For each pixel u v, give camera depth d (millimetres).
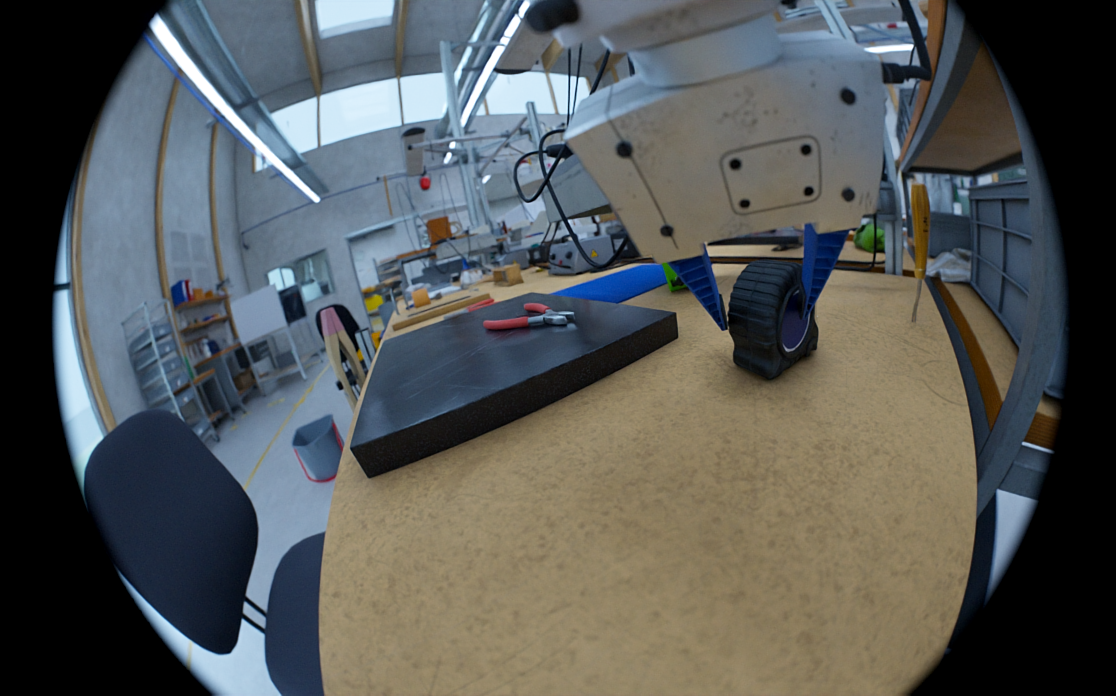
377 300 8774
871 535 51
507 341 322
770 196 88
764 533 84
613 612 73
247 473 1123
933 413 74
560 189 429
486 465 174
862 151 54
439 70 5054
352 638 52
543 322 357
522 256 1631
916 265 144
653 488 131
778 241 825
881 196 259
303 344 4713
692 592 72
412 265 5714
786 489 99
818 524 73
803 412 141
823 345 201
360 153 4702
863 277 329
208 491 188
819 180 73
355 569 92
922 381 100
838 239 105
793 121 60
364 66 4105
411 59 4627
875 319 202
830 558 56
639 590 80
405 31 3704
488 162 1863
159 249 1103
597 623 69
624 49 60
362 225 5068
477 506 140
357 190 4860
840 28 171
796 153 69
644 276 676
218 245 2663
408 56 4563
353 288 5181
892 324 179
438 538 118
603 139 88
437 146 1725
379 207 5184
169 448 137
